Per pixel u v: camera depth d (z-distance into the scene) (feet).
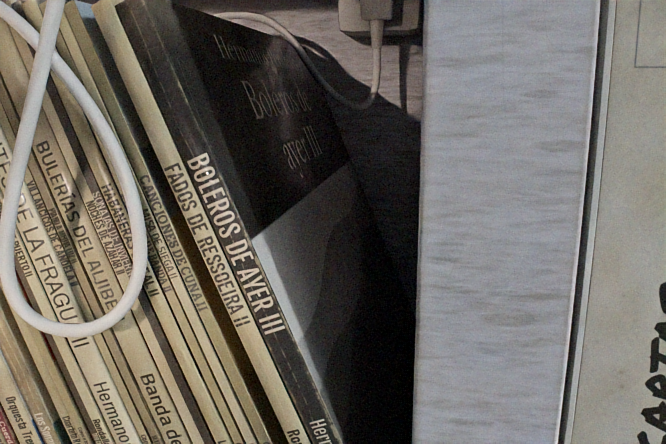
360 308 1.268
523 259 0.743
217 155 0.818
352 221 1.507
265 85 1.183
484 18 0.682
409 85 1.727
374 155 1.798
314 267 1.060
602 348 0.804
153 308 0.881
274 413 0.945
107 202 0.846
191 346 0.883
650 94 0.714
